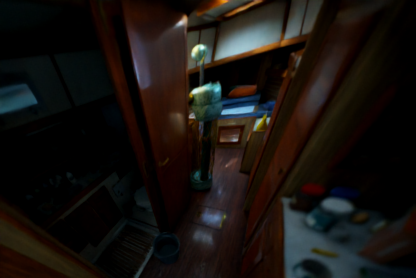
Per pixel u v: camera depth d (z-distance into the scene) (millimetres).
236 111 2632
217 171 2545
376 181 535
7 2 600
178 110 1144
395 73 376
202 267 1420
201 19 1629
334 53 569
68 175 1554
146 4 637
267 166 1308
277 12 1638
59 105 1195
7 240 502
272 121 1206
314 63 766
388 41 352
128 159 1828
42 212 1322
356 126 469
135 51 648
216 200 2038
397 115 387
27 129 1093
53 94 1134
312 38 761
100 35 578
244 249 1371
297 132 721
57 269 691
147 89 781
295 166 669
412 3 313
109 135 2023
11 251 515
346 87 448
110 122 1890
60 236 1307
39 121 1132
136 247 1891
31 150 1393
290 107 977
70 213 1347
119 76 696
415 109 397
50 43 946
